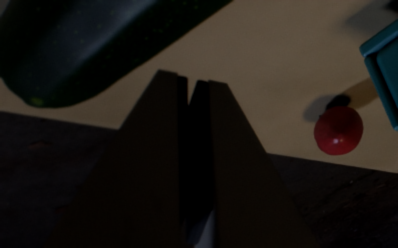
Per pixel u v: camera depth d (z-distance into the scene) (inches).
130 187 4.68
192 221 5.04
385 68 11.80
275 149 15.64
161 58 11.26
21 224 81.12
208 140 5.37
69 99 8.75
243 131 5.51
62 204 80.67
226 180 5.06
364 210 122.41
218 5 7.74
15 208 77.44
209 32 11.15
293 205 5.13
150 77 11.59
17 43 8.21
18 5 8.02
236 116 5.61
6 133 64.96
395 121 11.61
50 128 66.93
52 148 69.99
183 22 7.72
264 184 5.17
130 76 11.37
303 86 13.71
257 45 11.95
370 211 123.67
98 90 8.78
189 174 5.42
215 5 7.67
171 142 5.13
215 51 11.65
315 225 119.65
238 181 5.10
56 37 7.84
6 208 76.71
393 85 11.69
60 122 66.70
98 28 7.63
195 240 5.10
